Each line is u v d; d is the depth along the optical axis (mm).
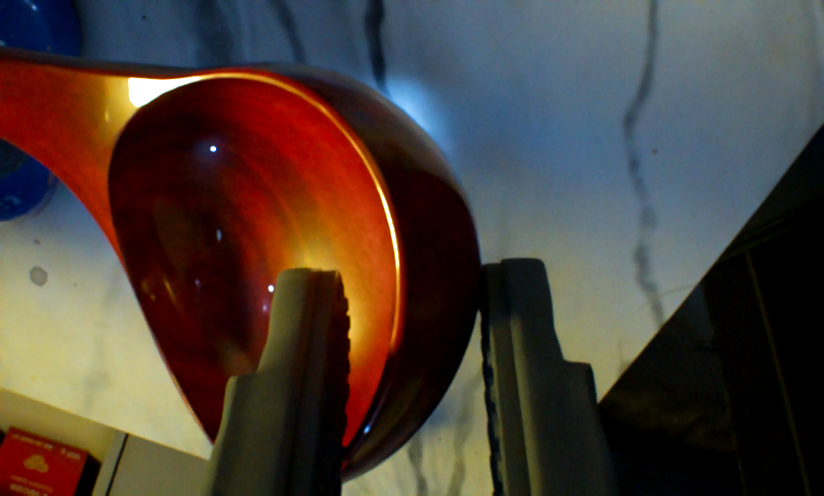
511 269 170
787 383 1036
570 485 125
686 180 411
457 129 406
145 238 209
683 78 380
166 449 1397
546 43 376
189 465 1393
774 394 1039
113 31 389
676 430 1898
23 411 1398
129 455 1365
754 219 1209
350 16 377
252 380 149
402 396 161
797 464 957
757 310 1139
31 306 500
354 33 381
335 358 160
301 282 171
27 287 491
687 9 360
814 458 948
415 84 394
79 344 515
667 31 367
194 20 383
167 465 1378
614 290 456
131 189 203
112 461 1346
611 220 429
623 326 470
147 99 186
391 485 570
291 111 192
